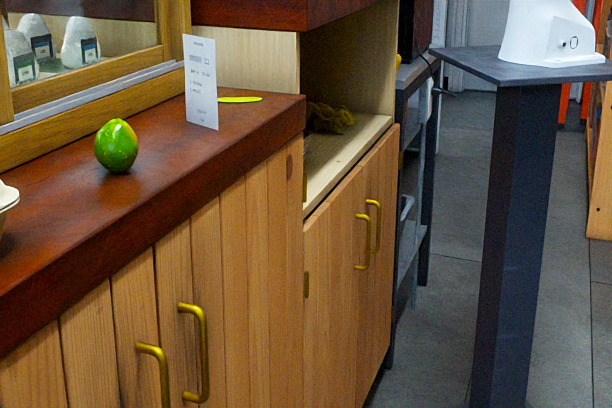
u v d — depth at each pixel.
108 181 0.790
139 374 0.776
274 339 1.169
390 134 1.826
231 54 1.212
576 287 2.682
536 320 2.461
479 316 1.707
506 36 1.475
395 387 2.106
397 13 1.825
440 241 3.052
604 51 4.003
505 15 5.422
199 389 0.923
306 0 1.134
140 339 0.770
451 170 3.904
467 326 2.422
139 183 0.785
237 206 0.972
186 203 0.828
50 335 0.625
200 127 0.993
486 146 4.315
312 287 1.335
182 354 0.866
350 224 1.544
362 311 1.741
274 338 1.169
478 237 3.093
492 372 1.661
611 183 2.995
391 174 1.884
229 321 0.989
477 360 1.733
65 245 0.637
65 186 0.775
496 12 5.440
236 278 0.996
